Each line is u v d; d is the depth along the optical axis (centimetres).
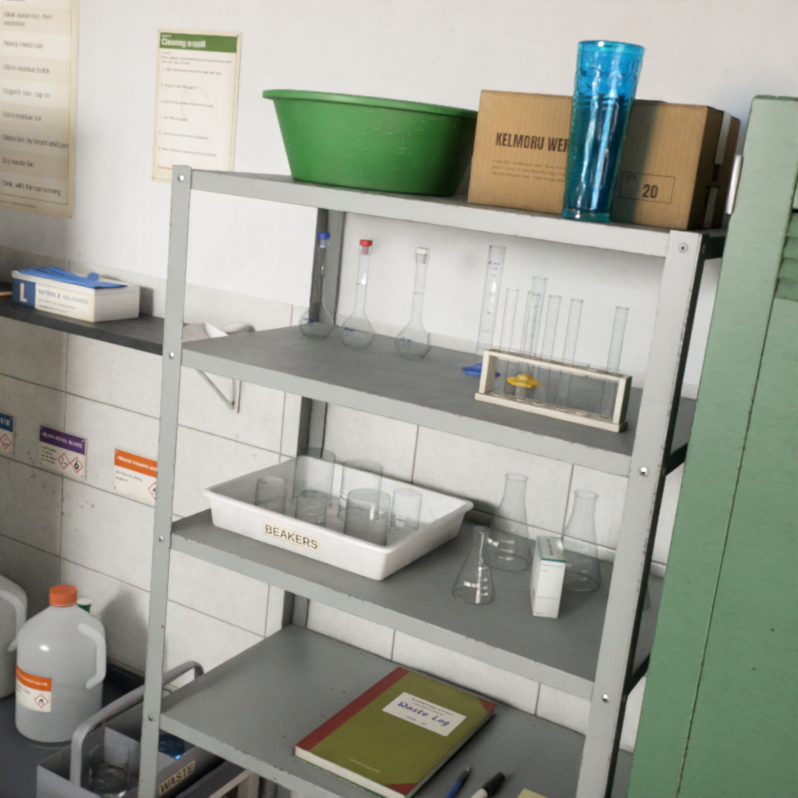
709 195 132.5
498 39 166.9
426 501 177.2
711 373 112.7
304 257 192.6
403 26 175.0
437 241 178.1
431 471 185.4
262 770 160.1
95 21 209.3
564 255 166.9
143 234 211.8
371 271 185.7
